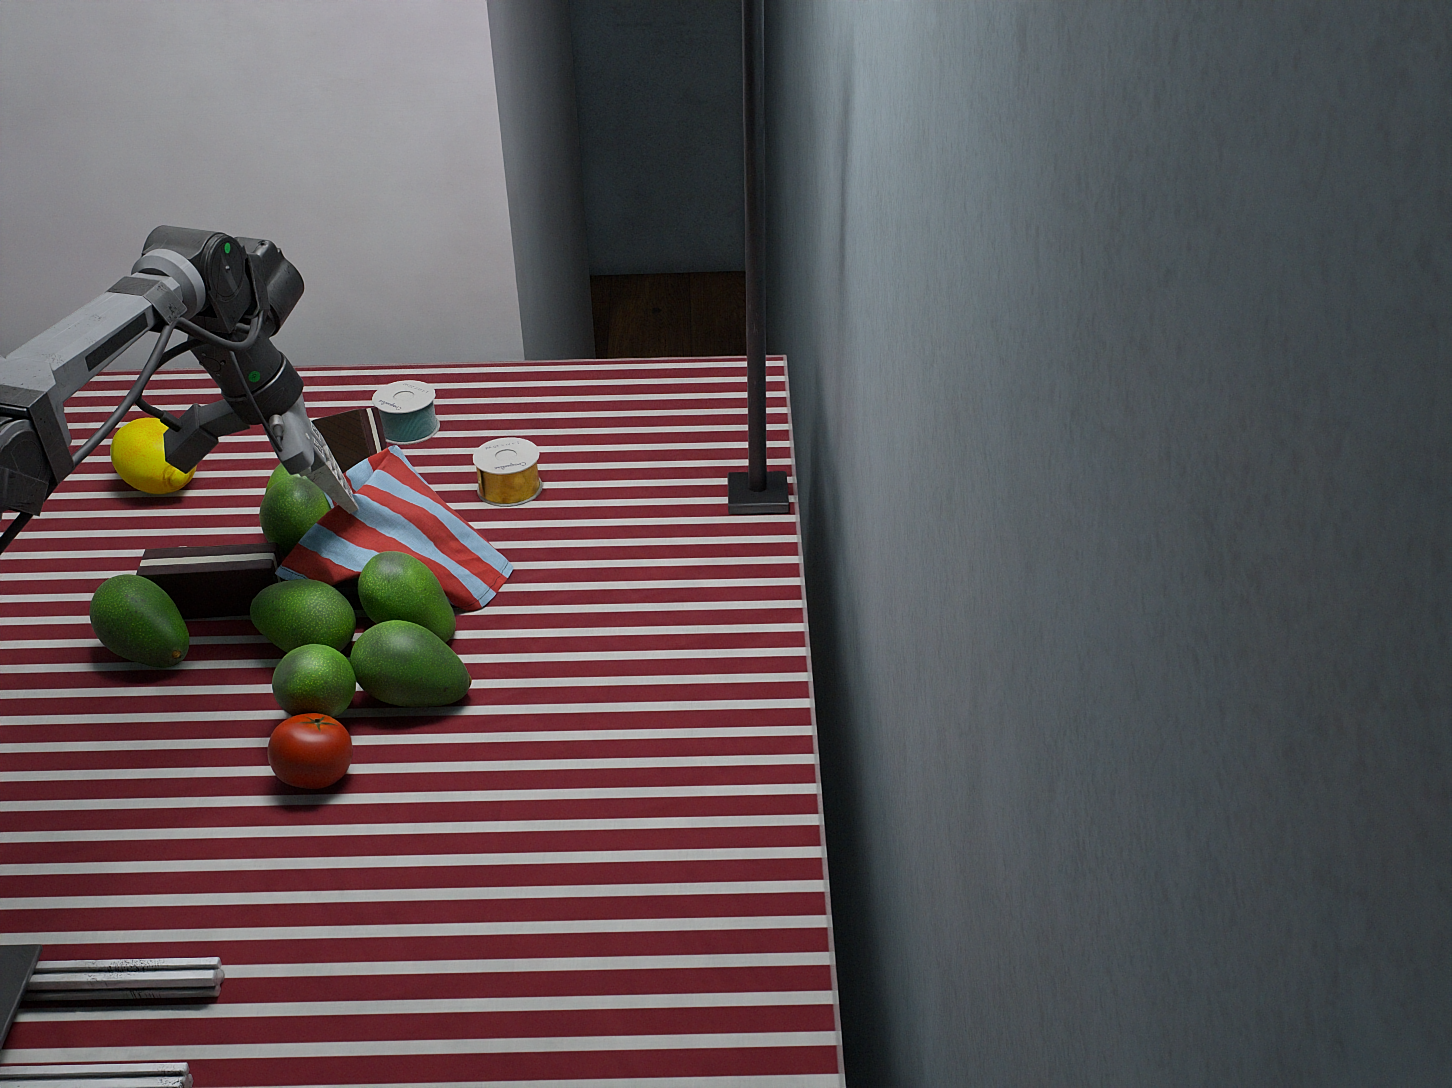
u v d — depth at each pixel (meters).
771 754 1.320
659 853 1.234
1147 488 0.486
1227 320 0.407
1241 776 0.408
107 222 1.804
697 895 1.200
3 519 1.613
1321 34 0.341
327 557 1.439
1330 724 0.349
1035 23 0.621
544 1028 1.106
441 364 1.849
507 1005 1.122
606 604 1.484
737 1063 1.080
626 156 3.594
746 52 1.348
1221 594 0.419
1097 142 0.532
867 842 1.424
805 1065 1.078
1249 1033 0.409
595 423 1.739
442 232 1.824
